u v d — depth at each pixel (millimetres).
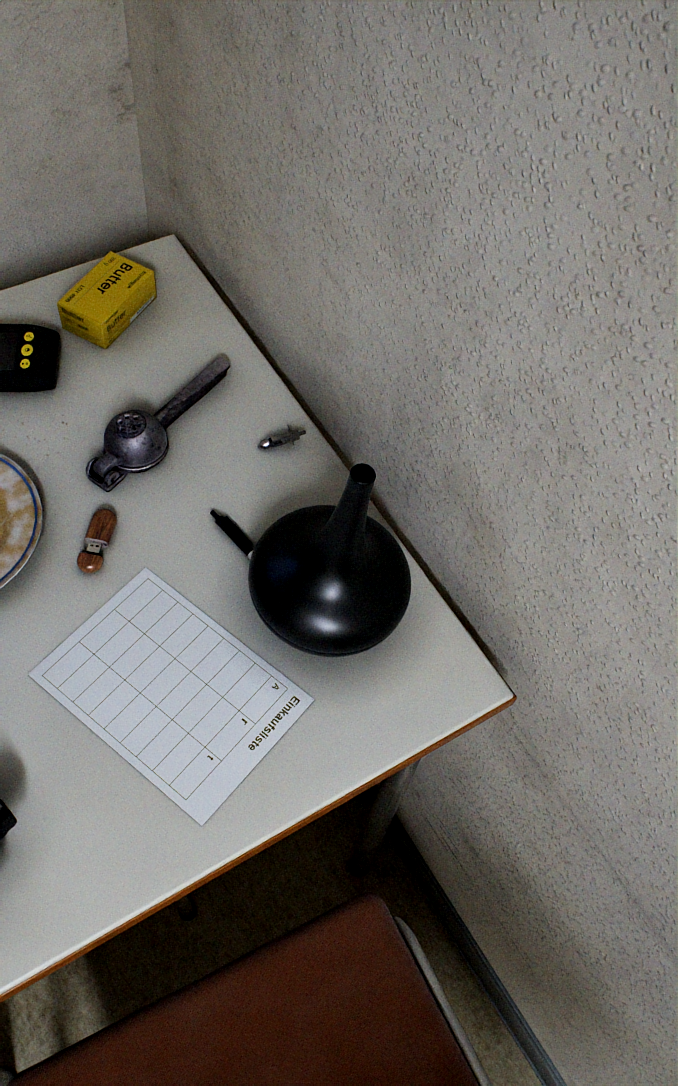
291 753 805
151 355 1028
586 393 631
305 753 806
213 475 951
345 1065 918
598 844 899
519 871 1110
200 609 871
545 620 807
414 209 718
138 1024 924
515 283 648
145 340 1039
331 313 920
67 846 751
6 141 1101
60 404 984
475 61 589
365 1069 917
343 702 833
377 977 961
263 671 842
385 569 820
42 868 741
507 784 1031
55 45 1045
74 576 879
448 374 776
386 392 888
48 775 780
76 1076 896
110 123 1155
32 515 890
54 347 998
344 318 899
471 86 602
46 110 1098
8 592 865
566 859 979
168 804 775
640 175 513
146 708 815
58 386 996
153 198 1240
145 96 1110
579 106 530
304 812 780
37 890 732
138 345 1034
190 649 848
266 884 1463
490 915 1273
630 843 843
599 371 610
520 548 793
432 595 897
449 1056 929
